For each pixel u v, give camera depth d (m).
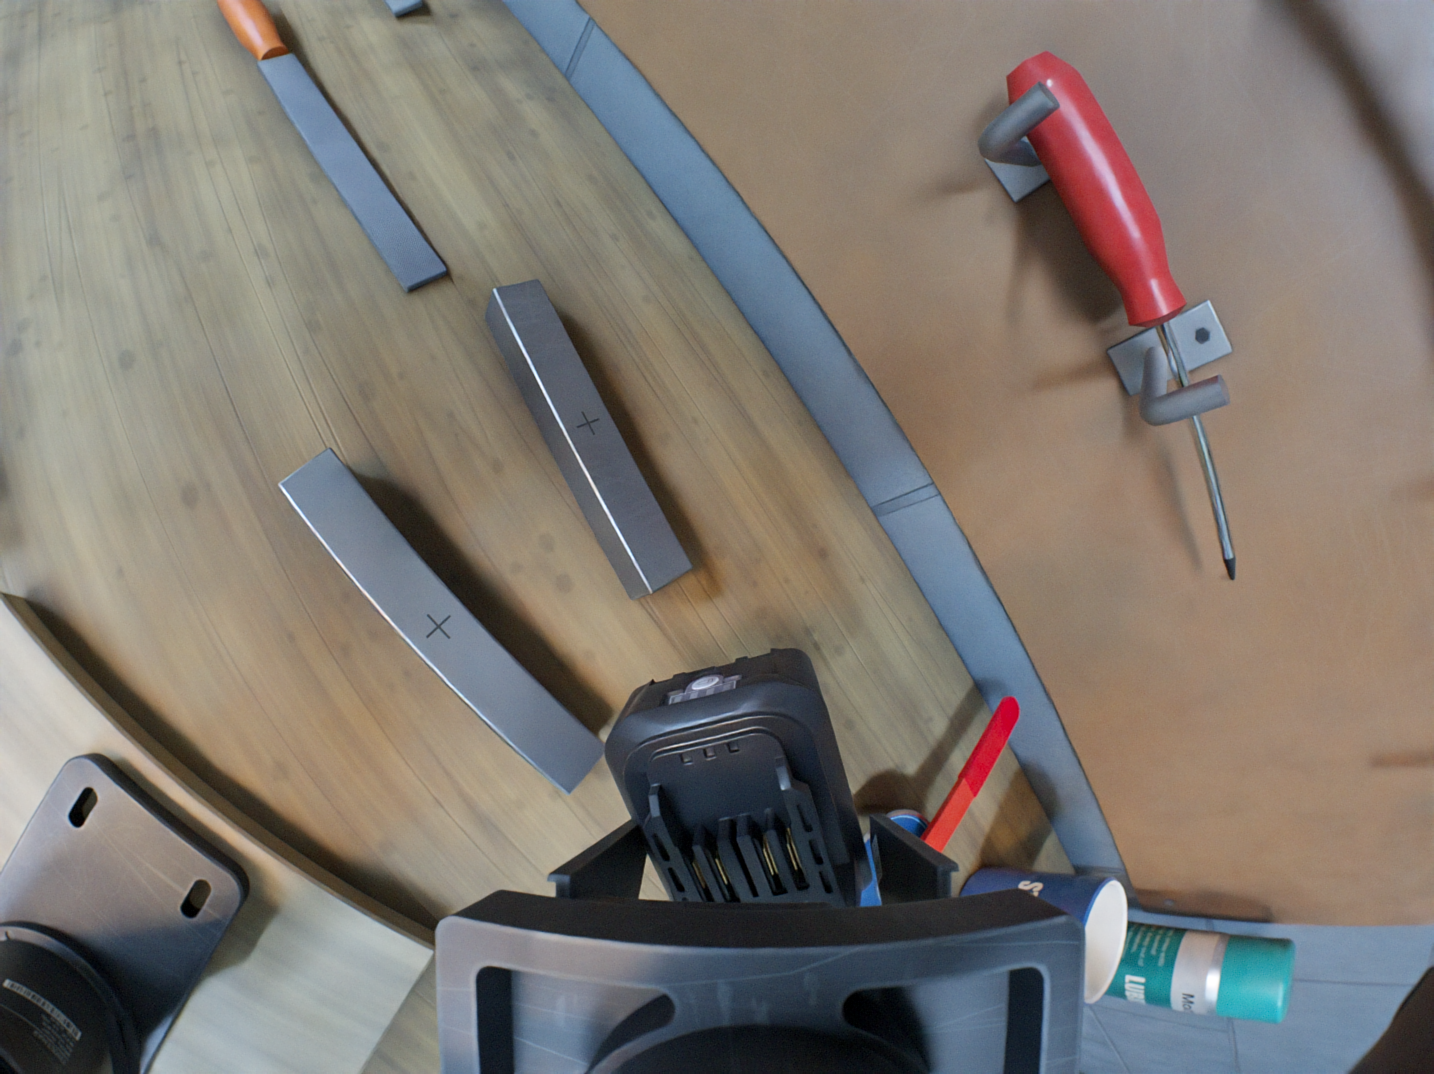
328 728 0.163
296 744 0.155
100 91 0.142
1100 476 0.229
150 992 0.078
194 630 0.145
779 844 0.128
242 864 0.119
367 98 0.237
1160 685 0.250
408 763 0.175
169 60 0.168
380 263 0.223
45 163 0.124
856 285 0.270
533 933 0.063
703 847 0.130
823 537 0.323
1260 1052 0.292
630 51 0.274
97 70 0.140
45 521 0.116
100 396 0.138
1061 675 0.297
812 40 0.209
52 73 0.122
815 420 0.355
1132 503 0.223
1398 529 0.133
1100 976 0.229
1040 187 0.186
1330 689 0.175
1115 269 0.151
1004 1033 0.061
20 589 0.105
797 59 0.220
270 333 0.186
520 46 0.315
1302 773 0.197
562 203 0.292
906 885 0.110
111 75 0.146
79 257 0.136
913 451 0.315
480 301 0.247
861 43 0.197
